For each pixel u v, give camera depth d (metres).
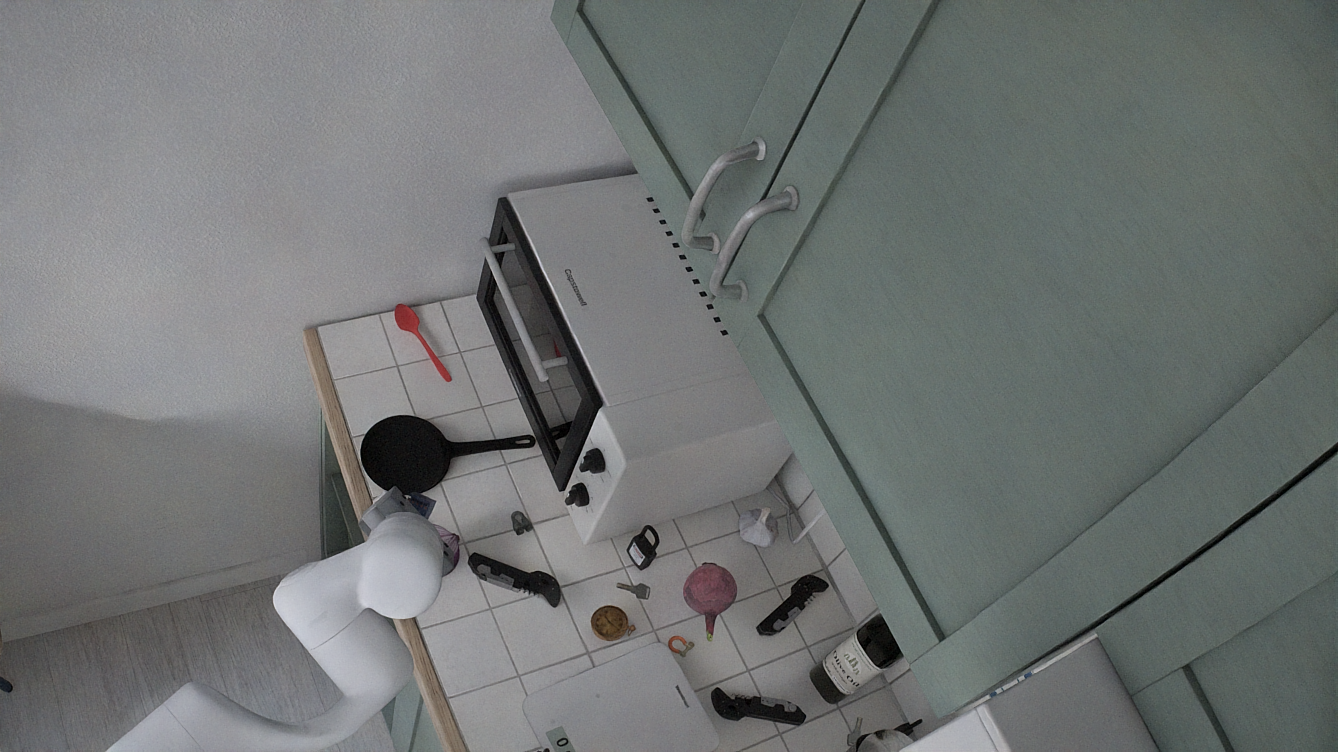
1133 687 0.633
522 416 1.542
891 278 0.792
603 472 1.309
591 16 1.133
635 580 1.443
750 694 1.391
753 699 1.372
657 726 1.311
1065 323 0.646
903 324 0.791
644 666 1.355
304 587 0.850
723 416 1.324
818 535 1.538
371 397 1.486
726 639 1.430
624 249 1.436
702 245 0.978
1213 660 0.578
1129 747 0.617
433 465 1.452
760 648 1.435
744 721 1.366
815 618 1.486
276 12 1.038
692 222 0.939
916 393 0.795
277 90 1.132
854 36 0.751
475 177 1.427
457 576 1.372
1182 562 0.606
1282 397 0.500
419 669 1.283
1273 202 0.489
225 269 1.342
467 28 1.190
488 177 1.439
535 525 1.448
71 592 1.863
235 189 1.230
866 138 0.780
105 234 1.176
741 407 1.340
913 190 0.748
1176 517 0.582
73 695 1.877
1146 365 0.593
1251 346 0.521
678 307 1.404
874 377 0.837
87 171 1.081
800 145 0.842
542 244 1.400
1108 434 0.631
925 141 0.724
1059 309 0.648
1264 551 0.526
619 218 1.466
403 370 1.528
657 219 1.486
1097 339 0.624
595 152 1.496
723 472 1.416
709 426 1.309
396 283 1.547
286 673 2.067
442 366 1.544
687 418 1.307
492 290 1.555
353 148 1.272
